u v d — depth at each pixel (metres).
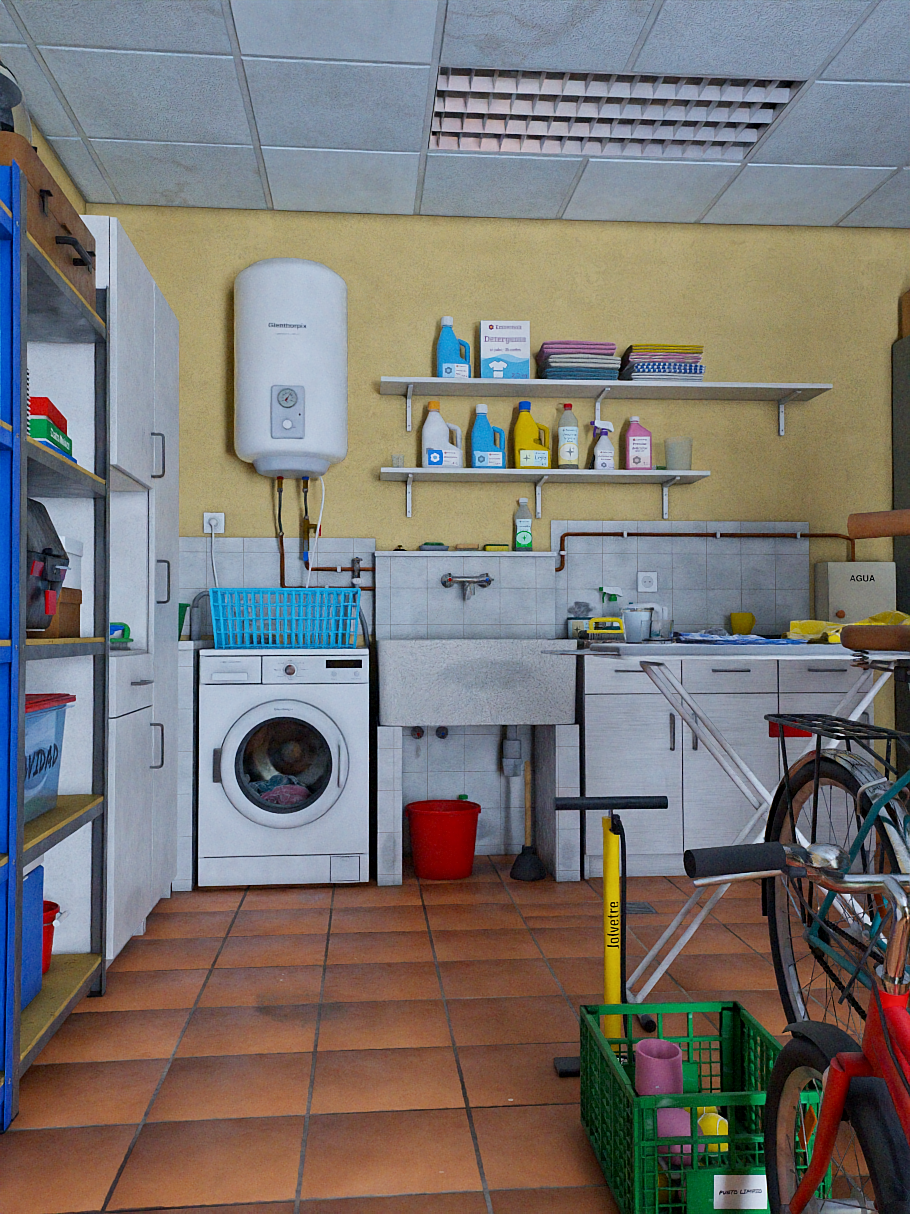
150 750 3.270
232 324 4.468
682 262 4.643
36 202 2.234
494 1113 2.061
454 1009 2.619
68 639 2.415
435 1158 1.888
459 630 4.418
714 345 4.646
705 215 4.560
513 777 4.422
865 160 4.041
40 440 2.476
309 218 4.506
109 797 2.804
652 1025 2.468
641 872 4.023
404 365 4.526
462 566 4.425
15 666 2.038
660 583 4.590
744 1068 1.986
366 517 4.497
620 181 4.204
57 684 2.798
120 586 3.289
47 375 2.815
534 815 4.426
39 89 3.507
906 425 4.571
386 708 3.896
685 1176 1.626
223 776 3.792
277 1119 2.040
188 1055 2.347
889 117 3.710
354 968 2.937
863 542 4.683
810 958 3.028
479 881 3.943
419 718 3.902
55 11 3.073
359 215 4.525
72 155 3.982
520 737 4.429
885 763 1.767
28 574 2.186
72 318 2.578
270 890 3.820
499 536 4.544
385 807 3.888
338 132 3.790
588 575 4.563
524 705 3.935
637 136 3.853
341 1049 2.374
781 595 4.635
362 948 3.120
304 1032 2.475
